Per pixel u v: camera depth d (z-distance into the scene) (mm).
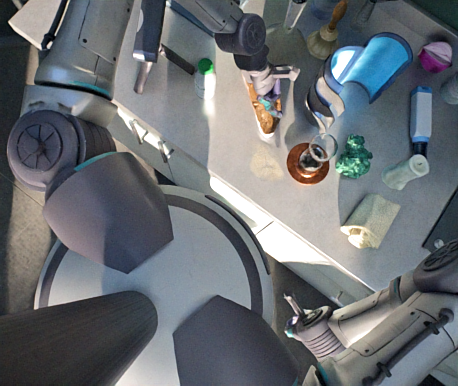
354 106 947
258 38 598
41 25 943
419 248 884
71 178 364
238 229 412
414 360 358
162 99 922
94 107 399
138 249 354
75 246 369
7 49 1883
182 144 902
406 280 454
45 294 373
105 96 418
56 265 377
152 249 356
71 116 387
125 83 925
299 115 934
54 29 409
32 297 1659
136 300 293
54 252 395
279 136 920
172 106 920
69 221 364
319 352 542
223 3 547
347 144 913
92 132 403
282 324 1696
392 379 352
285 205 887
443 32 947
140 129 1205
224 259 377
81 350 140
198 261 365
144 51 757
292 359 375
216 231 390
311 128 929
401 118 948
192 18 957
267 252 1650
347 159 896
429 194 912
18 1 1510
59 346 126
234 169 897
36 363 107
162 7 779
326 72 752
